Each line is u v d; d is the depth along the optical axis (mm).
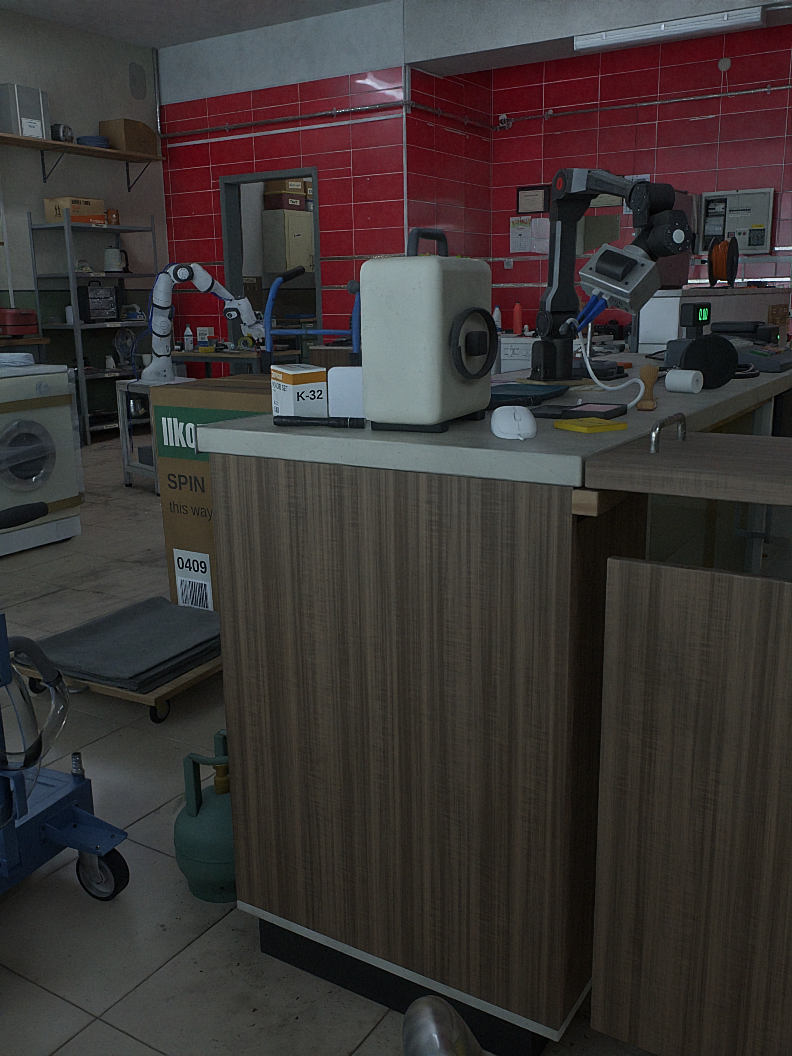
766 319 5694
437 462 1294
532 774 1317
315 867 1579
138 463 5990
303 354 10082
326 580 1440
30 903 1878
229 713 1612
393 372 1378
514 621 1282
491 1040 1481
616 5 6370
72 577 4085
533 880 1353
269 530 1480
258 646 1544
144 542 4652
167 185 8748
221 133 8304
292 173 7994
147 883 1936
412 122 7452
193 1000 1611
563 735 1278
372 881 1518
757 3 5930
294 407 1544
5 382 4272
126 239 8483
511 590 1275
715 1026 1266
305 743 1533
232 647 1576
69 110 7836
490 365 1484
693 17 6157
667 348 2426
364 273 1366
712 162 7650
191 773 1834
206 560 3286
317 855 1571
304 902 1610
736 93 7398
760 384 2035
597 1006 1359
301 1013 1578
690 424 1590
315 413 1562
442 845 1427
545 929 1359
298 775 1556
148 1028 1551
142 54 8408
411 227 7609
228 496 1511
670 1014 1298
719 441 1305
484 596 1299
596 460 1178
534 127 8356
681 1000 1285
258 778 1607
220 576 1557
